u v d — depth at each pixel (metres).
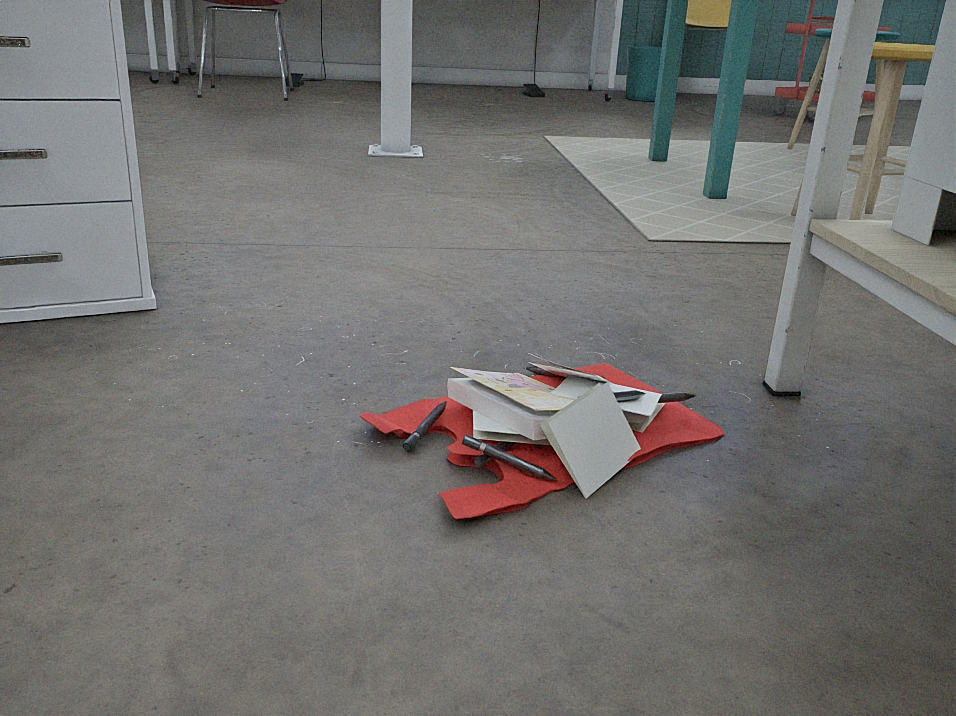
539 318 1.671
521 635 0.845
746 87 5.863
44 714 0.731
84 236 1.523
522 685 0.784
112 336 1.491
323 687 0.771
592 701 0.771
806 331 1.349
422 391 1.344
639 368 1.467
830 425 1.301
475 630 0.848
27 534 0.961
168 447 1.150
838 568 0.971
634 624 0.867
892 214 2.636
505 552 0.968
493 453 1.096
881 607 0.912
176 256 1.931
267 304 1.673
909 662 0.837
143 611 0.853
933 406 1.381
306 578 0.910
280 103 4.406
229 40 5.471
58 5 1.383
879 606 0.913
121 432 1.182
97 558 0.927
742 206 2.650
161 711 0.739
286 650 0.812
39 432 1.172
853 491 1.127
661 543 0.998
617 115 4.590
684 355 1.530
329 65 5.568
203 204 2.383
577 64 5.718
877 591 0.936
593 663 0.814
